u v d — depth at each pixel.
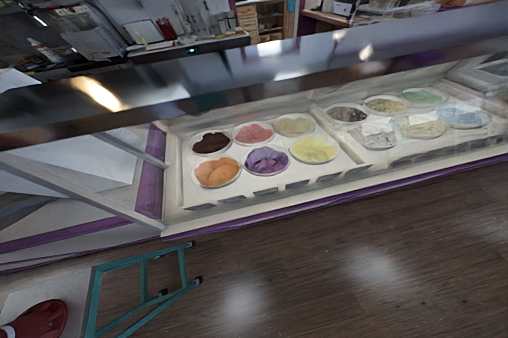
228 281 1.040
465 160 0.524
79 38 1.273
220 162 0.742
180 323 0.936
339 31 0.299
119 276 1.115
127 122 0.208
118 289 1.068
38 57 1.578
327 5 1.693
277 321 0.904
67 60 1.477
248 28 3.221
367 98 0.819
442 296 0.906
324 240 1.138
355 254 1.069
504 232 1.069
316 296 0.955
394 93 0.858
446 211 1.184
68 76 1.518
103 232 0.583
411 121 0.722
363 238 1.123
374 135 0.694
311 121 0.782
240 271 1.068
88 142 0.454
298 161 0.651
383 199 1.283
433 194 1.271
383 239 1.108
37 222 0.484
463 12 0.302
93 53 1.364
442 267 0.985
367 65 0.213
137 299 1.025
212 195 0.576
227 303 0.972
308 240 1.147
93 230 0.460
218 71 0.233
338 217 1.228
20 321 0.422
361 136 0.710
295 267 1.054
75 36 1.257
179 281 1.065
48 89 0.251
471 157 0.529
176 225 0.476
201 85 0.210
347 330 0.858
